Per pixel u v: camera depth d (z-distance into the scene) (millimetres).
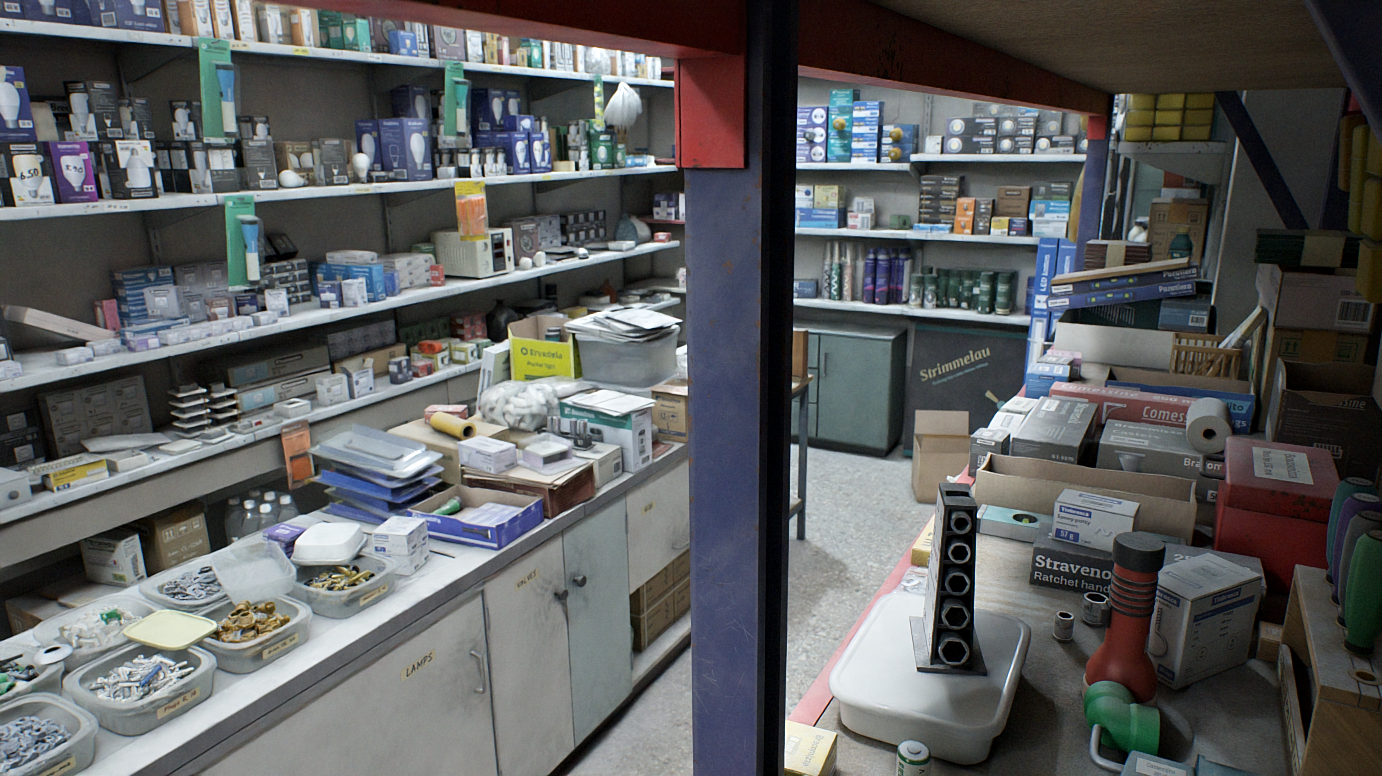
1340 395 1214
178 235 3021
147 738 1461
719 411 552
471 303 4312
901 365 4994
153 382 3008
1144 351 2003
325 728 1713
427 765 1981
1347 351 1489
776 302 567
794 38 516
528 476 2286
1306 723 785
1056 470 1266
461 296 4246
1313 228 2294
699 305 540
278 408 3104
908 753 694
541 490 2272
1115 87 1939
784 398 571
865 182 4941
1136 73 1484
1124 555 781
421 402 3612
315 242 3498
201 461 2812
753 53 485
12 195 2282
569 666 2438
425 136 3457
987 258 4730
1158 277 2111
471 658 2068
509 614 2175
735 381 542
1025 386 1729
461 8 303
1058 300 2224
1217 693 845
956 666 806
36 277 2662
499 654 2160
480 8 311
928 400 4900
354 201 3637
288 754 1644
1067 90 1618
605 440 2626
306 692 1657
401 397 3514
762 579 577
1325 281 1483
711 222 522
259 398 3139
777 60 528
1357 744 668
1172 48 1046
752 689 595
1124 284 2148
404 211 3874
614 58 4528
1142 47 1030
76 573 2867
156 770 1416
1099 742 729
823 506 4358
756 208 507
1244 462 1083
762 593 580
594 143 4427
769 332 575
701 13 443
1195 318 2048
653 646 2993
